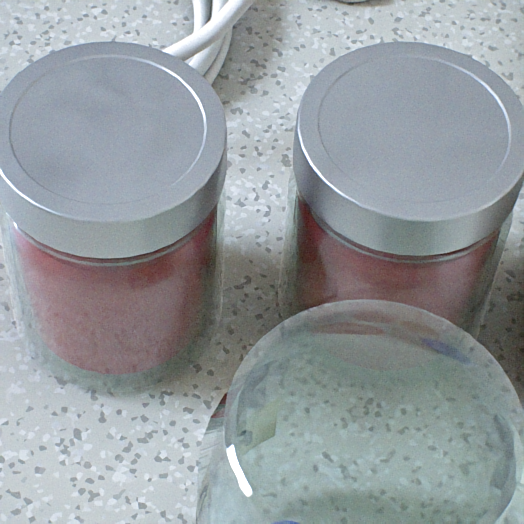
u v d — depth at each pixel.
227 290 0.522
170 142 0.436
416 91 0.452
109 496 0.474
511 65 0.591
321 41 0.594
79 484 0.476
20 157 0.431
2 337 0.507
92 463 0.480
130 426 0.489
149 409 0.493
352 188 0.429
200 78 0.451
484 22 0.604
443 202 0.427
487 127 0.445
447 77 0.456
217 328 0.513
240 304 0.519
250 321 0.515
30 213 0.426
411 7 0.608
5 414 0.489
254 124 0.567
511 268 0.533
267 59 0.587
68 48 0.456
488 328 0.518
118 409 0.492
